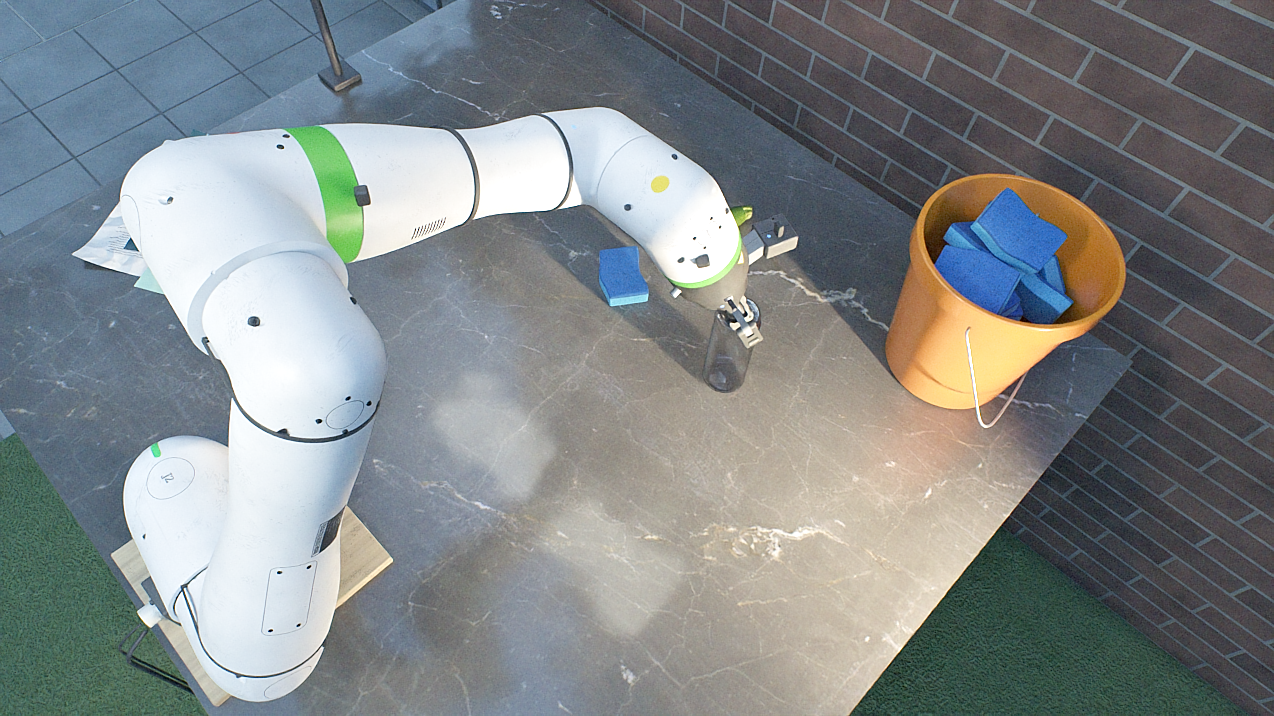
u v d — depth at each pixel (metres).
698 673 1.052
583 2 1.783
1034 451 1.231
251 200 0.627
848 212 1.477
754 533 1.152
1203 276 1.318
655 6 1.833
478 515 1.157
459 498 1.170
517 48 1.697
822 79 1.621
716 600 1.101
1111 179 1.327
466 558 1.124
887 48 1.474
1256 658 1.739
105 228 1.417
